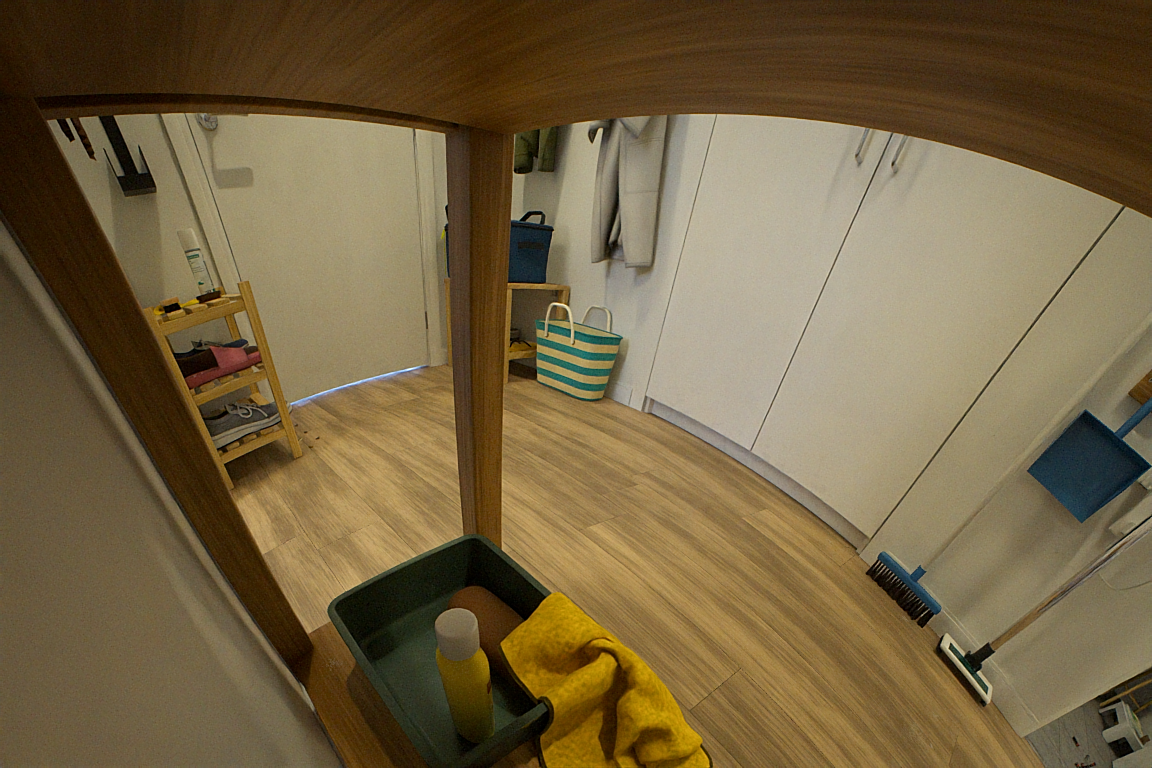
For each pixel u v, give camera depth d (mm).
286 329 872
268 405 771
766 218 497
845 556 1044
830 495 1013
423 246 865
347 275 826
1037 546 585
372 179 563
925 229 318
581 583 785
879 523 941
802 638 823
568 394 1301
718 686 722
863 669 821
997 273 292
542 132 500
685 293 816
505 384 1316
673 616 781
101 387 113
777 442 1023
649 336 1028
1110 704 1250
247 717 196
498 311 224
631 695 357
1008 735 862
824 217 421
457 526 824
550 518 872
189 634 156
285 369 1006
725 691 720
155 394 123
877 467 832
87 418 89
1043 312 289
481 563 439
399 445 988
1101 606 508
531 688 378
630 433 1178
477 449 348
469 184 121
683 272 758
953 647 892
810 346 714
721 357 927
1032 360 354
